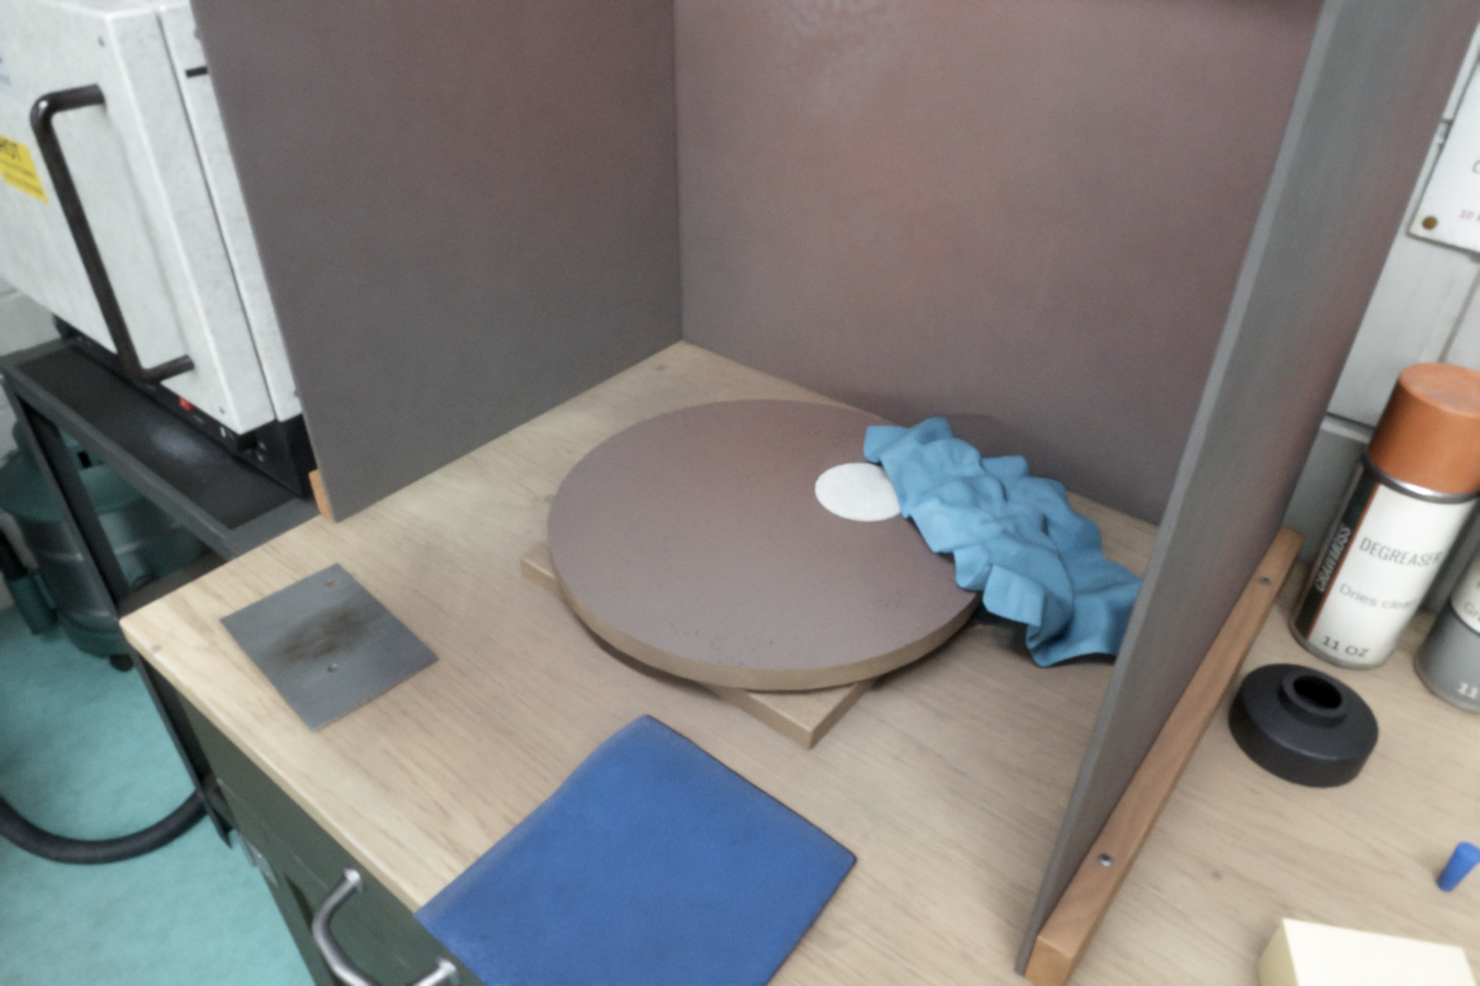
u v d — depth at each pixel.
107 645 1.814
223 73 0.589
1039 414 0.814
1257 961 0.498
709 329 1.010
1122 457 0.784
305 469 0.852
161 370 0.766
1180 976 0.492
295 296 0.682
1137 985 0.488
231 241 0.727
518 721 0.622
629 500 0.732
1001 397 0.829
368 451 0.780
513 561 0.748
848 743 0.611
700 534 0.700
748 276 0.944
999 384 0.825
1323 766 0.575
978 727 0.622
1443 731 0.622
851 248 0.855
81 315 0.914
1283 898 0.527
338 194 0.678
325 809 0.566
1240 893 0.529
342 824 0.558
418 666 0.654
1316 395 0.564
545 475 0.840
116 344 0.734
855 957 0.499
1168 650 0.449
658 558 0.678
